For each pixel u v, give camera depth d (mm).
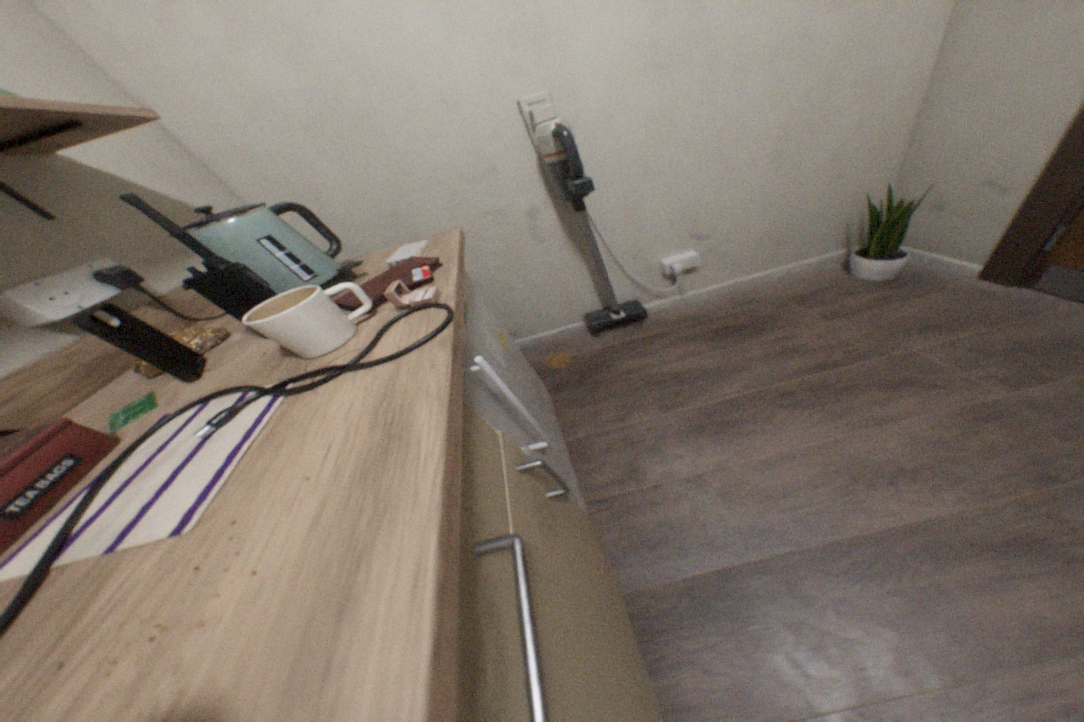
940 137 1045
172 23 704
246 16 713
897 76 984
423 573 159
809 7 847
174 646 160
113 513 247
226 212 480
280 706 131
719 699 520
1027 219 945
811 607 578
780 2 832
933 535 615
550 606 312
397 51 785
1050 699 449
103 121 491
